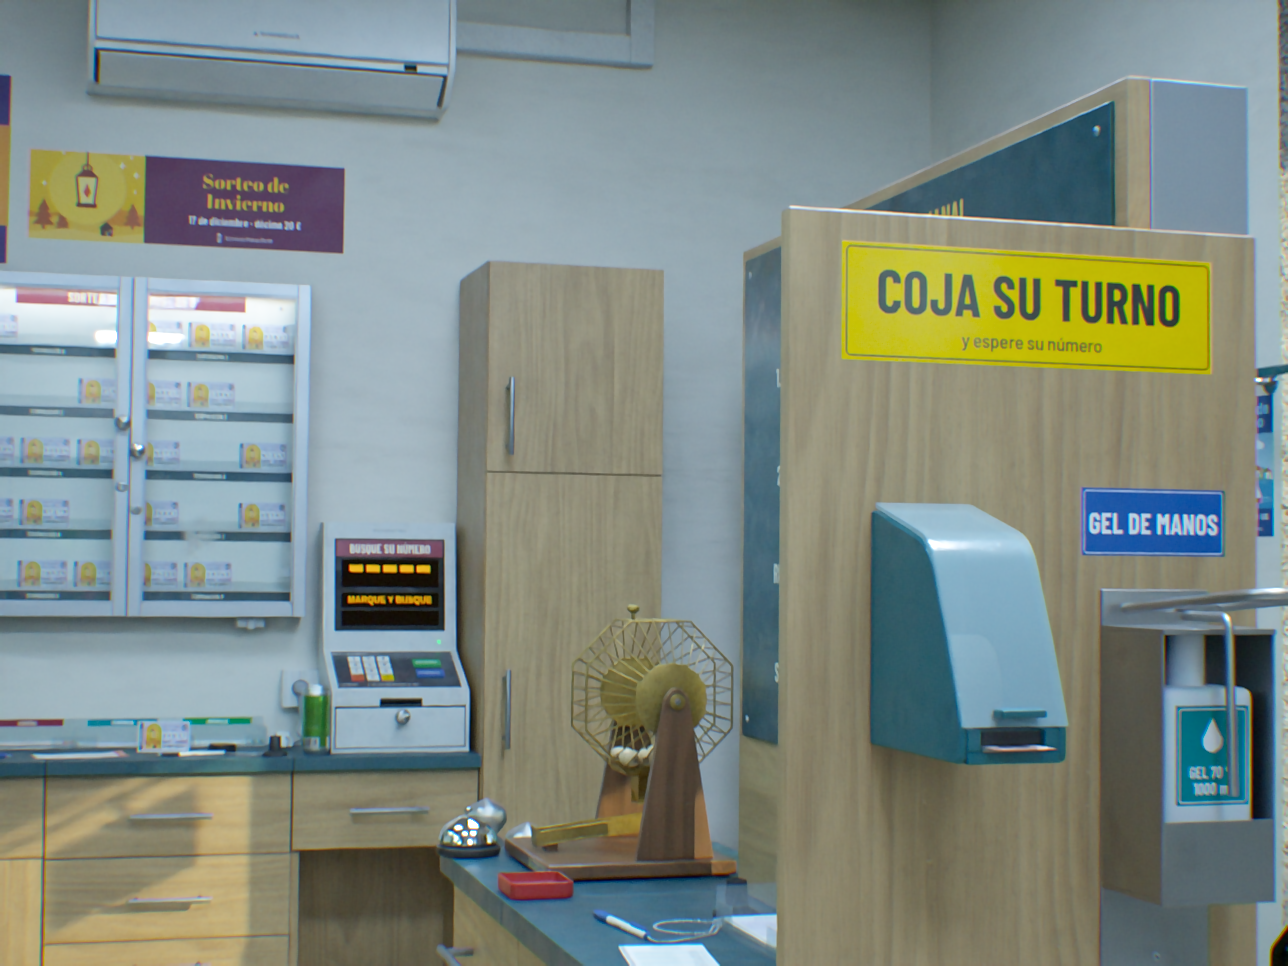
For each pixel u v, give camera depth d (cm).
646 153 473.8
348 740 420.3
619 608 430.8
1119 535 145.1
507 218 463.5
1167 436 146.6
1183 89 150.3
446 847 255.1
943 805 140.3
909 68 494.0
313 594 447.4
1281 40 350.5
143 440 430.2
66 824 399.6
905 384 140.8
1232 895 136.6
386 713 422.8
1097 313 145.3
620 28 473.2
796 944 136.8
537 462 427.0
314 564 447.7
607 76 471.8
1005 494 142.7
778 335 221.5
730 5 481.3
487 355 426.0
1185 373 147.2
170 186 442.0
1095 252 145.5
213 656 440.6
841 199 487.4
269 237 447.7
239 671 442.1
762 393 226.1
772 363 223.1
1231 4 365.0
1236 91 151.6
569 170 468.2
